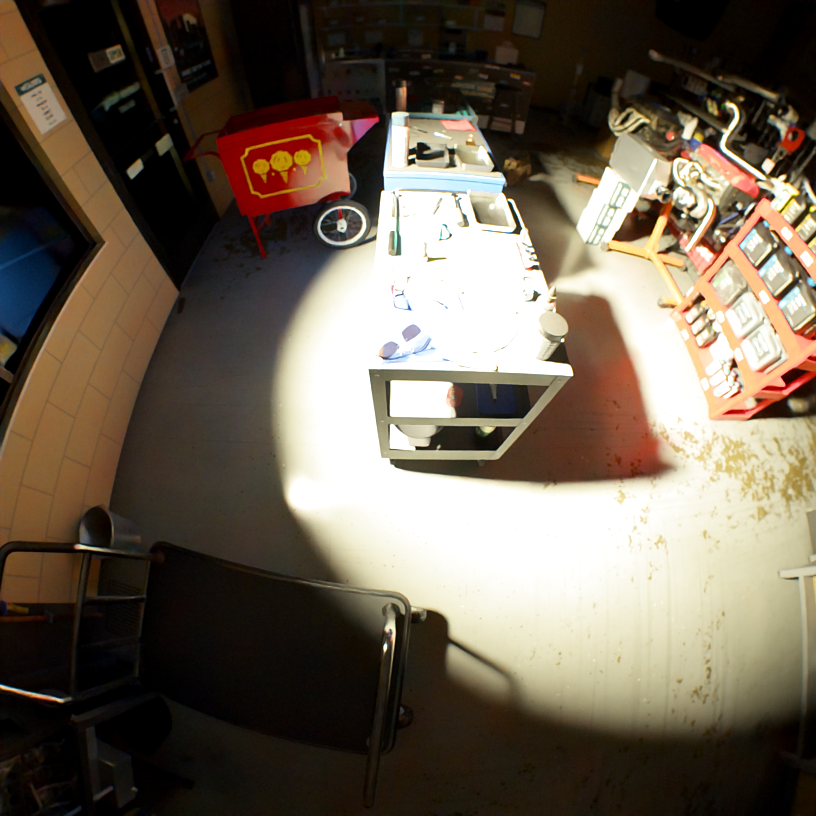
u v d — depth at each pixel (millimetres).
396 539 1412
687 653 1064
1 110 446
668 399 1684
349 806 852
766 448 1516
